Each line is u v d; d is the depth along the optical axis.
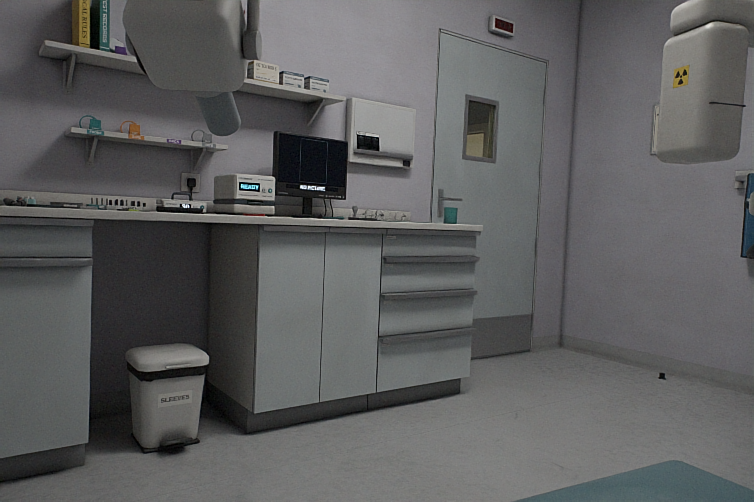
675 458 2.328
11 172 2.282
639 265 3.864
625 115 3.949
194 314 2.736
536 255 4.142
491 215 3.855
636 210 3.882
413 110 3.338
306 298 2.439
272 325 2.356
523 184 4.017
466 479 2.049
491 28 3.689
